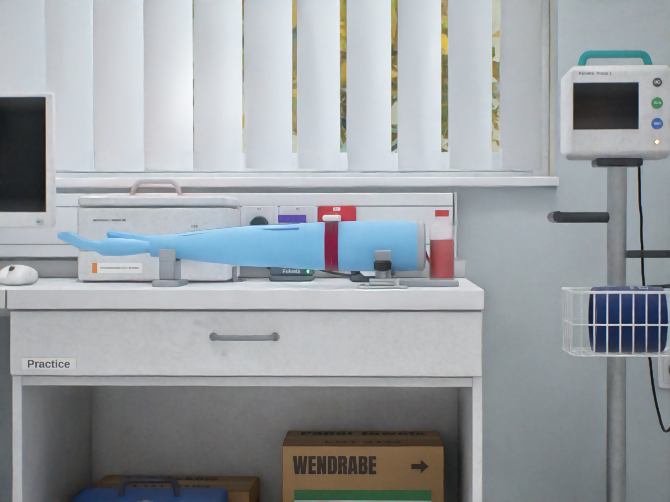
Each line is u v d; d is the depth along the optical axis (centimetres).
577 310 315.7
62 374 256.2
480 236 316.3
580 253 315.5
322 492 291.0
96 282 288.2
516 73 320.6
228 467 316.5
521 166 321.8
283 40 326.2
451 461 314.4
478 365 253.1
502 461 316.8
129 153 327.1
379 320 253.7
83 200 285.1
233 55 326.8
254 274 316.9
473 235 316.4
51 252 314.3
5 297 255.4
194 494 280.4
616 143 277.6
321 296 252.8
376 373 253.8
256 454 316.2
